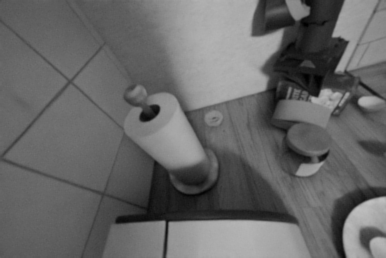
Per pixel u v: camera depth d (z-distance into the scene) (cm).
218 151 41.6
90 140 27.1
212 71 44.1
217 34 36.4
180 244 16.3
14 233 15.9
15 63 19.3
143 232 17.9
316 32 27.1
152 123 21.9
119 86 38.8
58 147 21.9
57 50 25.1
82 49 30.2
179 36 36.7
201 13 33.1
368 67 41.4
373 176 27.3
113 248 18.0
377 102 33.6
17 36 20.2
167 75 45.0
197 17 33.7
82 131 26.1
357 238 22.6
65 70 25.6
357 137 32.0
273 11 26.7
